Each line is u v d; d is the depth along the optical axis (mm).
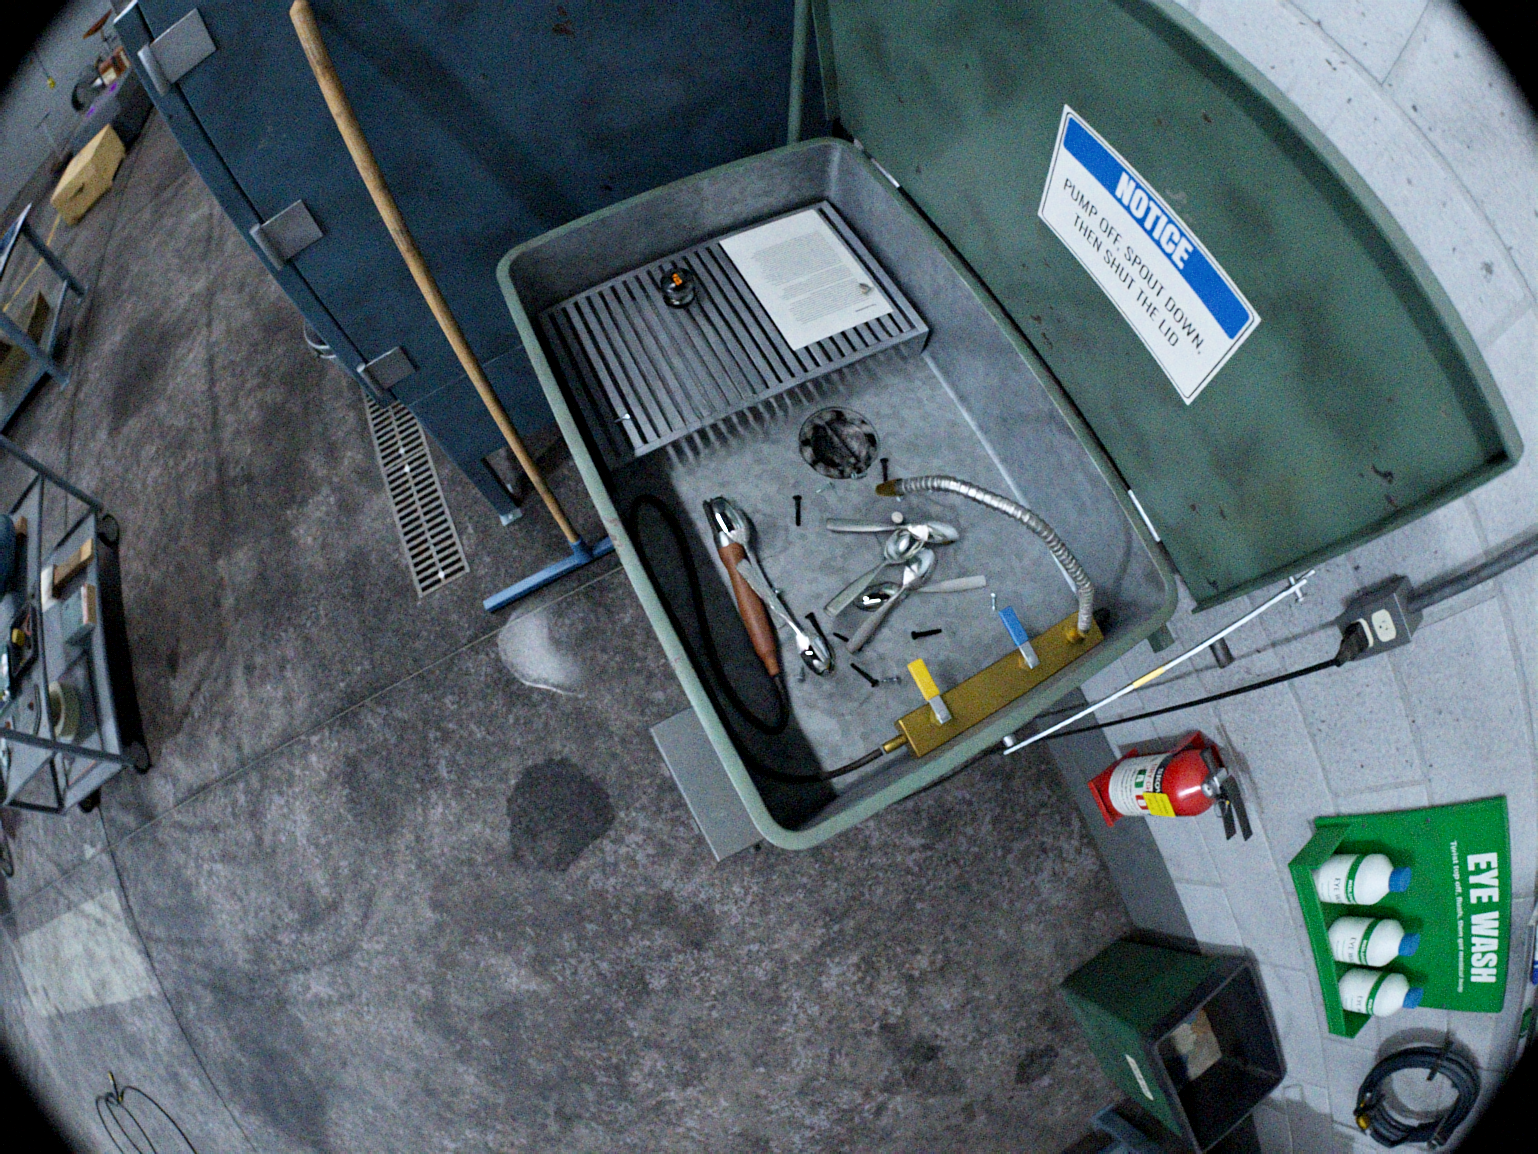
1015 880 1527
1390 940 511
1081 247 605
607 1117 1338
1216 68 291
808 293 1012
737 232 1046
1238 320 444
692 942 1484
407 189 770
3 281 2351
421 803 1553
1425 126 231
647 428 946
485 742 1601
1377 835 591
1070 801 1582
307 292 822
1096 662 736
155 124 2600
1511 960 276
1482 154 181
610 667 1658
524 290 951
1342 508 417
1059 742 1546
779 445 1020
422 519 1751
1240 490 559
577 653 1666
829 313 1002
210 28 346
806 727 913
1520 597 322
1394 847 556
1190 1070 1096
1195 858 1113
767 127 996
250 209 630
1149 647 1054
